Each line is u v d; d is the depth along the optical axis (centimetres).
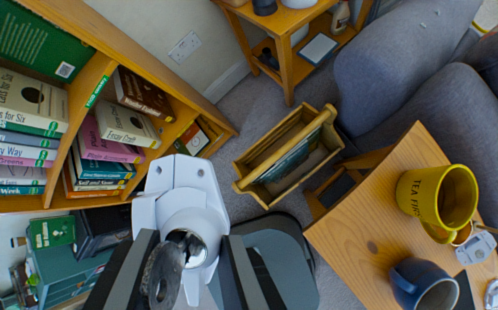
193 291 5.9
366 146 52.7
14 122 16.3
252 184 67.7
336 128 64.5
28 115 18.4
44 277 42.3
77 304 107.1
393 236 20.8
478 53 13.1
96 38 19.1
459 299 13.2
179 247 5.1
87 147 38.5
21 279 46.6
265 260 58.1
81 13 18.5
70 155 43.9
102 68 25.4
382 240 21.3
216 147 91.7
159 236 5.5
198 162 7.9
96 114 41.5
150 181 7.8
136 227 6.3
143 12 38.9
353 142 62.4
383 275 20.2
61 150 28.0
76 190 42.8
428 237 18.7
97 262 75.7
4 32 10.4
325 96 87.5
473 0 18.1
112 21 34.3
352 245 22.6
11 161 19.1
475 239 14.2
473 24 55.1
